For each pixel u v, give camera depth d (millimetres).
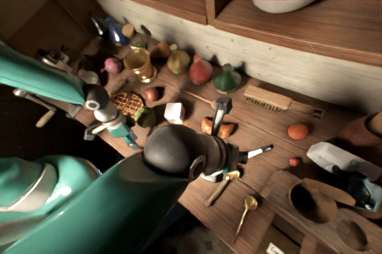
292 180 427
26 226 470
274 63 547
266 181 530
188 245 1248
